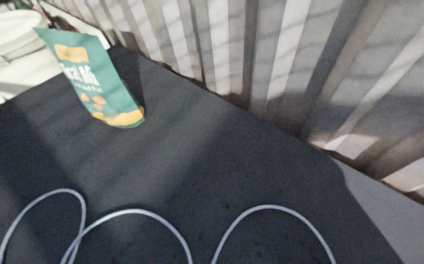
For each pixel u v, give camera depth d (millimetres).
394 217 241
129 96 308
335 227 238
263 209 255
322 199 259
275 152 307
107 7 490
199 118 361
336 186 268
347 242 227
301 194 264
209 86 429
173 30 389
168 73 452
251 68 342
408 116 228
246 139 325
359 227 236
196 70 464
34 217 267
